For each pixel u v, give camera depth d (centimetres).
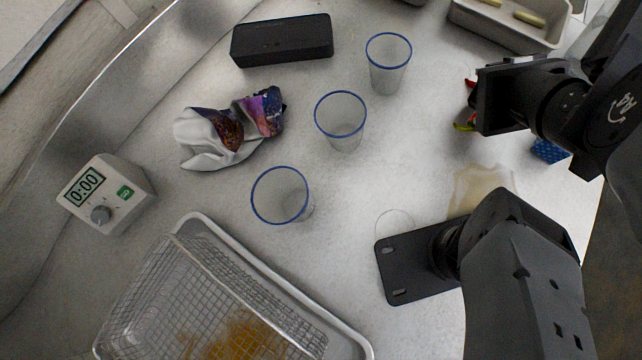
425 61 39.2
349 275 28.1
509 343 8.5
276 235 29.6
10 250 21.3
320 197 31.3
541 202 31.1
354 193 31.6
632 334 94.4
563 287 11.6
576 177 32.4
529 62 24.3
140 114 34.5
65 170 26.8
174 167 32.6
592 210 30.7
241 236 29.5
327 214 30.6
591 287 104.5
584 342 8.7
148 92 34.1
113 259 27.8
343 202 31.1
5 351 21.9
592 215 30.4
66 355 22.1
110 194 26.3
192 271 27.6
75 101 25.1
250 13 43.2
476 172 32.6
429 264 27.6
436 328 26.0
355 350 24.9
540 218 16.9
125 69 29.4
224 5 38.0
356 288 27.6
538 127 20.5
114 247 28.3
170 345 24.1
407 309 26.8
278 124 32.5
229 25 41.0
